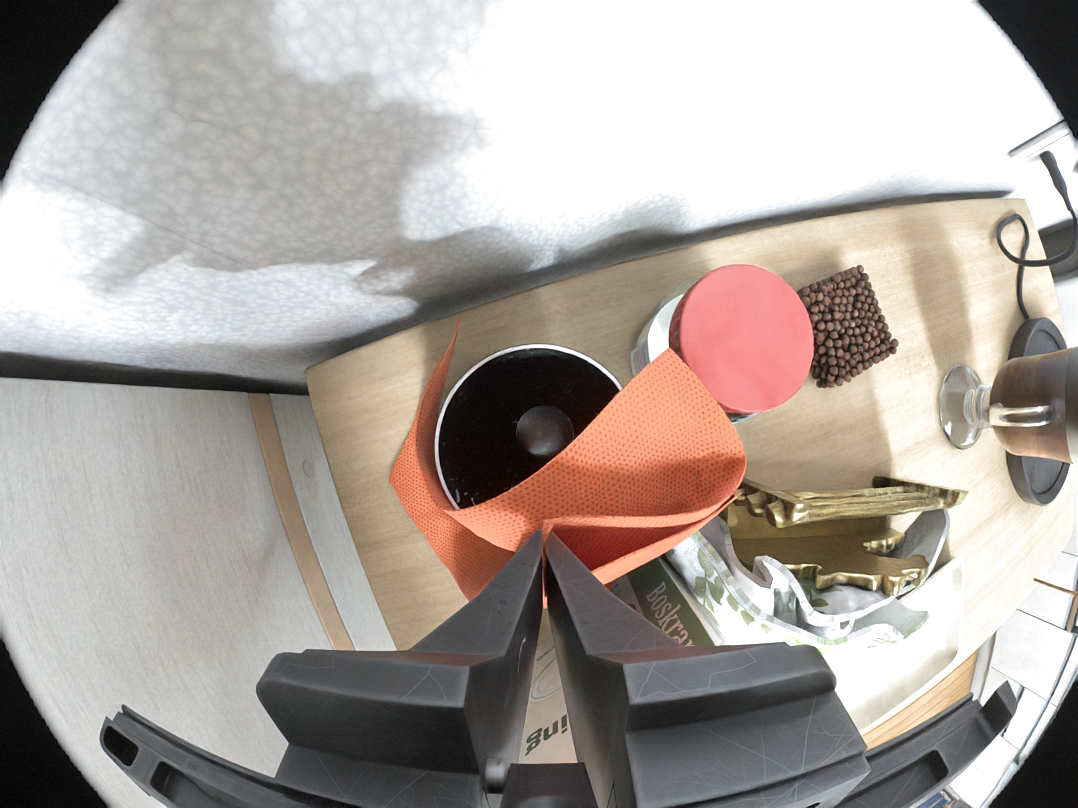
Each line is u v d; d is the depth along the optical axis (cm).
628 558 12.4
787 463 24.6
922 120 13.2
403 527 25.0
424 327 25.0
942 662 22.7
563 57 8.9
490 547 23.4
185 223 9.3
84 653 7.7
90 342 11.5
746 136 14.8
